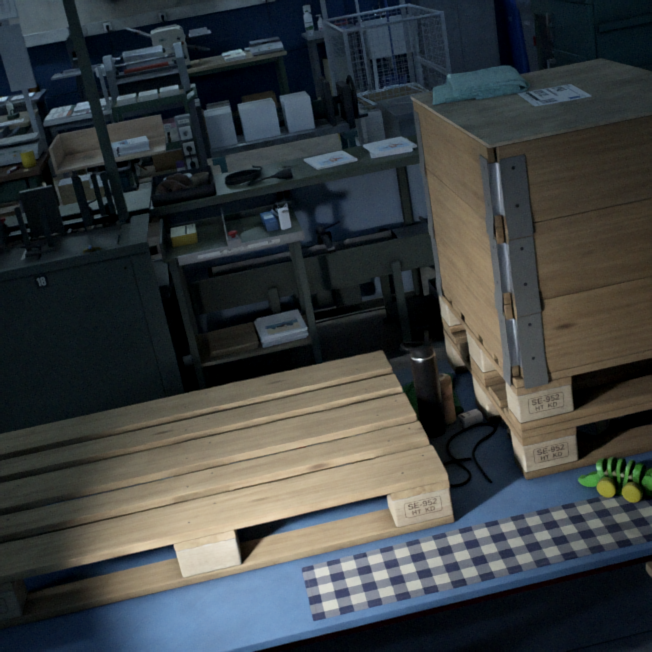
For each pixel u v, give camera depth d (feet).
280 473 8.431
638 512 7.852
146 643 7.382
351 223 16.741
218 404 9.836
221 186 15.346
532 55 34.500
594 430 8.975
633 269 8.010
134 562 8.390
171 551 8.450
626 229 7.880
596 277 7.983
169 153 28.451
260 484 9.082
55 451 9.480
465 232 8.806
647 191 7.797
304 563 7.975
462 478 8.744
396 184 16.626
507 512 8.156
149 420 9.763
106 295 13.340
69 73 33.196
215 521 7.871
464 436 9.415
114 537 7.902
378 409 9.169
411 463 8.188
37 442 9.727
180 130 21.066
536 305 7.964
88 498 8.545
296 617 7.370
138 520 8.078
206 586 7.909
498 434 9.343
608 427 9.021
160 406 10.019
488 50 35.839
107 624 7.671
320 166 15.335
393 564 7.763
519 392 8.235
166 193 14.761
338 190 16.511
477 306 8.961
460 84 9.460
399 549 7.931
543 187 7.652
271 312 16.711
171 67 27.795
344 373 10.013
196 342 14.851
